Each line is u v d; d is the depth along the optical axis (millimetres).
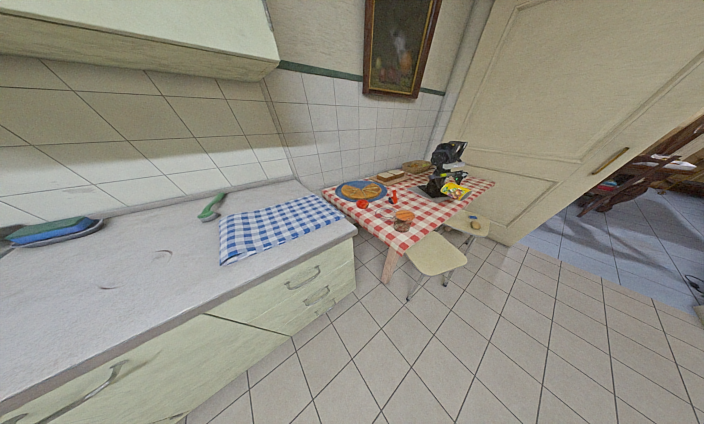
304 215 521
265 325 512
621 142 735
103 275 326
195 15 249
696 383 662
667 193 2362
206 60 331
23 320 254
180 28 247
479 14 913
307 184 928
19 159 374
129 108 424
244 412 589
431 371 688
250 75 450
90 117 398
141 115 442
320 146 838
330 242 422
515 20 804
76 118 388
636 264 1202
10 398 186
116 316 260
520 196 1122
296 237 431
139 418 391
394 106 990
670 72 599
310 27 553
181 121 493
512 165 1073
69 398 252
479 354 738
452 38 961
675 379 671
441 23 857
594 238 1461
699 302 955
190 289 301
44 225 403
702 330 828
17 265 346
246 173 690
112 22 215
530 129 936
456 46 1018
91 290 298
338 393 631
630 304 942
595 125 768
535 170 998
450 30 919
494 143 1095
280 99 618
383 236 623
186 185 589
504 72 910
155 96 438
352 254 612
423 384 654
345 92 756
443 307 920
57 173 415
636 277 1103
